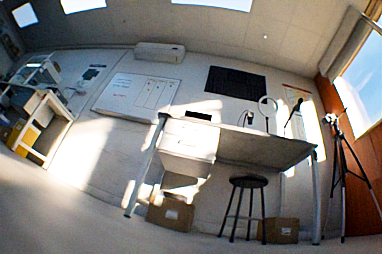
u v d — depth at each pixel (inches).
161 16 88.53
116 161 62.43
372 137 41.90
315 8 59.69
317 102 84.20
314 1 56.92
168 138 42.42
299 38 77.61
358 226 35.96
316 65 87.37
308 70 92.75
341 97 66.07
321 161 62.64
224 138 48.85
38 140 65.45
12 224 4.11
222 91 84.84
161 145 41.24
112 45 111.53
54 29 103.75
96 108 73.39
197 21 87.45
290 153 47.59
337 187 54.73
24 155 45.55
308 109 80.59
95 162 61.55
